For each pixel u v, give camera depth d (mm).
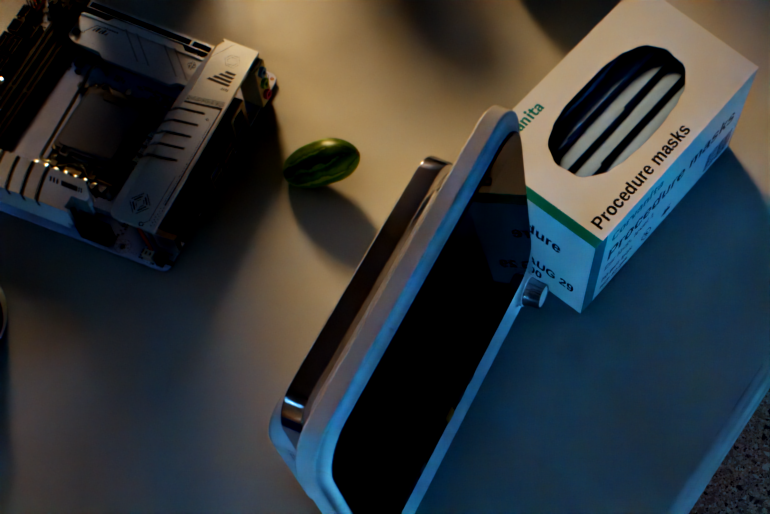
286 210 740
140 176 685
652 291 766
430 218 551
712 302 771
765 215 800
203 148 700
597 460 720
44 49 737
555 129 705
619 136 707
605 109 714
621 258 748
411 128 775
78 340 689
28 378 677
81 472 664
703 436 738
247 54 724
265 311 715
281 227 735
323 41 785
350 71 781
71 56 745
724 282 777
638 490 719
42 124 727
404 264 541
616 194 686
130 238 712
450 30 806
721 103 720
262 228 733
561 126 705
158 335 699
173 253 713
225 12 780
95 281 703
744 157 813
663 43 727
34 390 675
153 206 680
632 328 754
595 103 712
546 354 738
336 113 769
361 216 747
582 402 731
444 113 783
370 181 757
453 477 701
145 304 704
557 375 735
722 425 743
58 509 655
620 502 714
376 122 772
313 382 548
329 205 746
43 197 682
